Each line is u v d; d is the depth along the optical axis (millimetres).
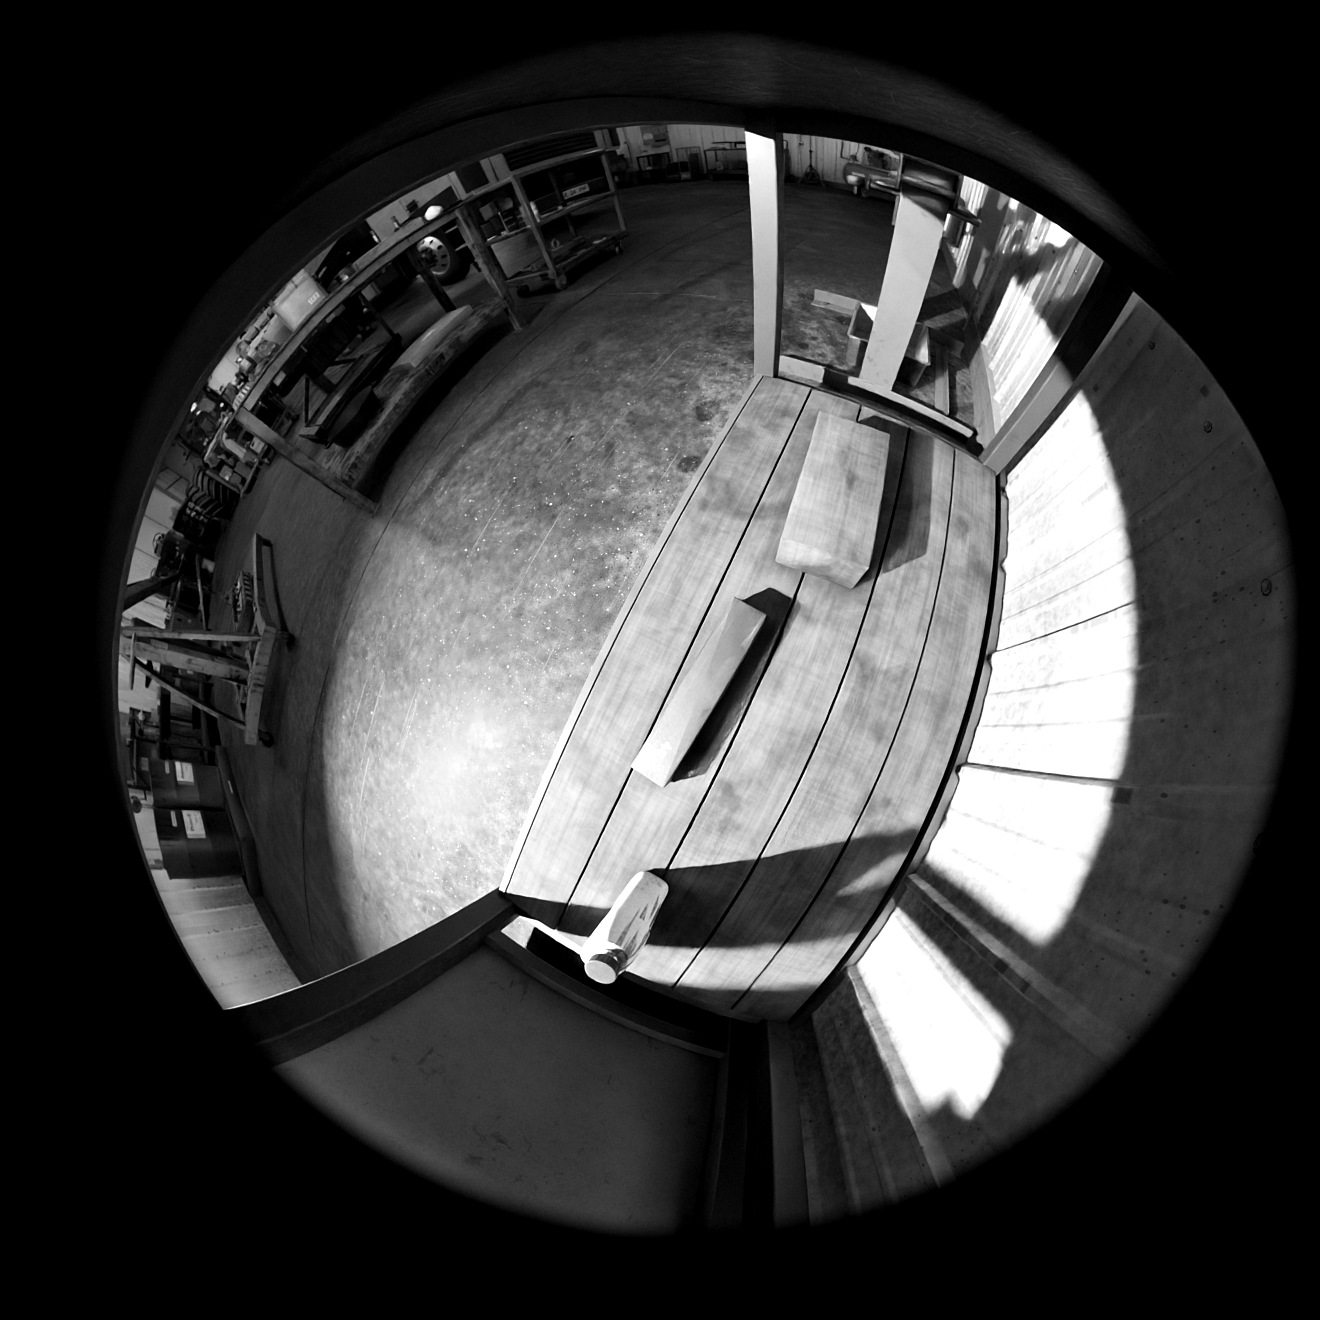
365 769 818
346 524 1124
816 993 441
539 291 1430
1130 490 201
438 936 309
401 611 925
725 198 1933
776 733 519
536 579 871
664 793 518
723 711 537
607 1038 372
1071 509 359
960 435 802
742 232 1426
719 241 1381
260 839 826
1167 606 135
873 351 721
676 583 593
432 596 915
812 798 488
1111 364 160
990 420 706
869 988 354
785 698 529
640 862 494
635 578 835
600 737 550
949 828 458
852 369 933
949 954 267
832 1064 248
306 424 1504
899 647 523
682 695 510
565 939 484
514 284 1281
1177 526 114
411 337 1732
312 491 1353
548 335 1205
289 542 1280
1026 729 374
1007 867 278
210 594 2076
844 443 522
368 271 402
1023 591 492
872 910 424
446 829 744
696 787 514
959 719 480
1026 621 463
